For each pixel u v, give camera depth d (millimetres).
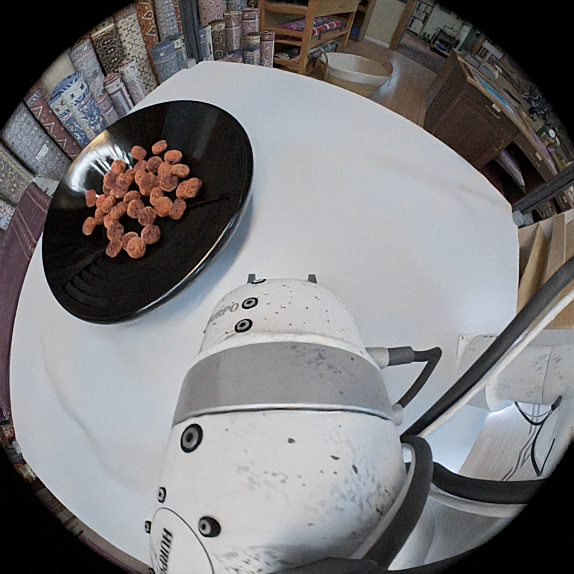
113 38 265
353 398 52
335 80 1223
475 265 330
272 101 359
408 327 302
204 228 252
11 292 318
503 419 1052
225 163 267
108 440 238
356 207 326
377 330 298
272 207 316
